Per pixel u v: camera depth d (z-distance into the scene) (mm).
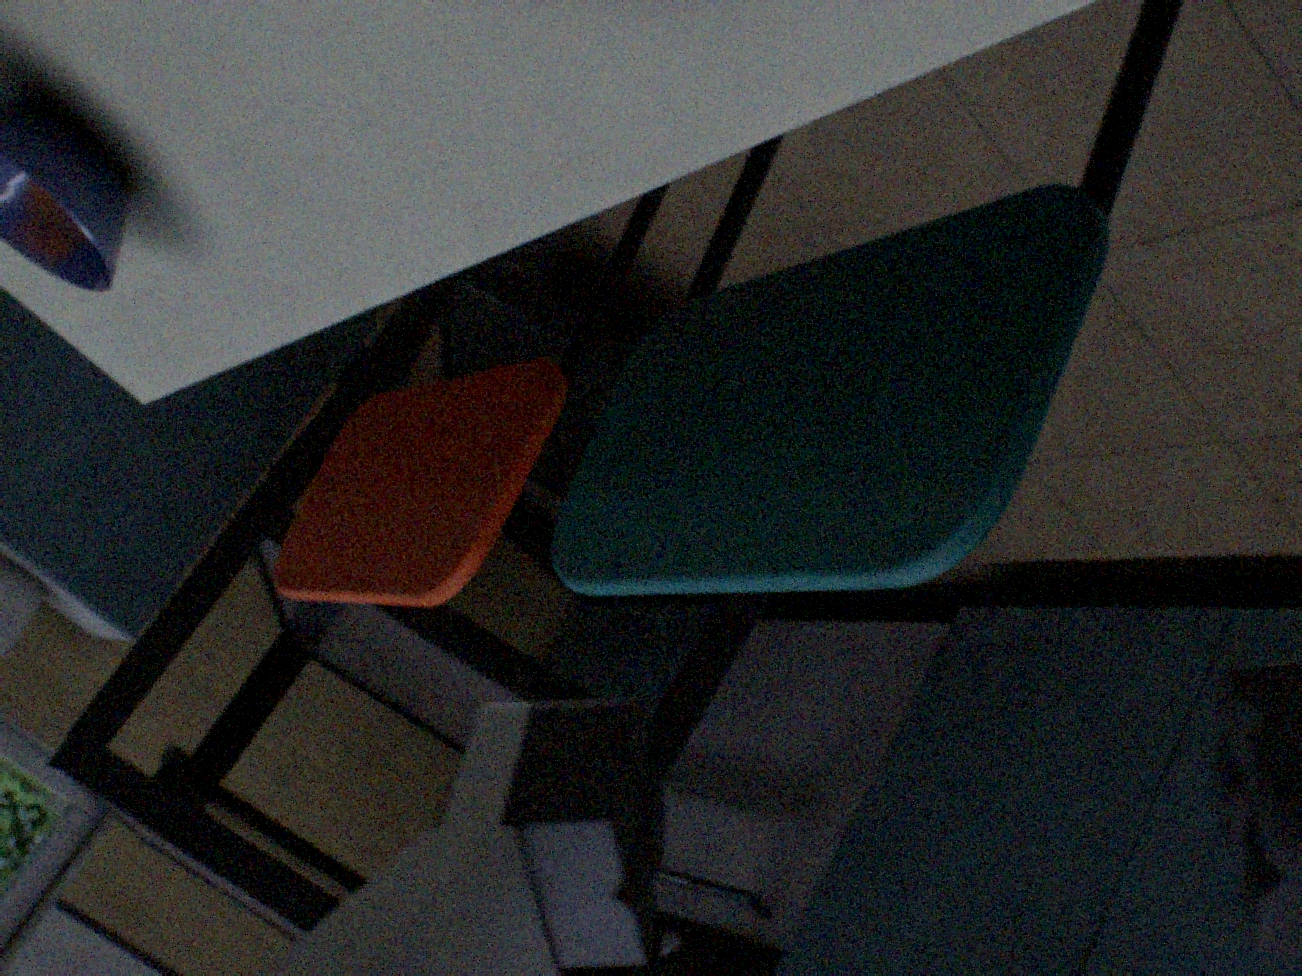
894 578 629
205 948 2822
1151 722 1897
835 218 1889
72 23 866
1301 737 112
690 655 1936
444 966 115
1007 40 1503
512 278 2135
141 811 1786
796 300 822
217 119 866
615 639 3102
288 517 1953
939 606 2594
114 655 2764
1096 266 639
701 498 789
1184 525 2024
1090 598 2243
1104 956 1711
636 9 590
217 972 2831
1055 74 1506
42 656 2694
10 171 1040
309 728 2965
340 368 2705
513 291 2127
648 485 846
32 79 962
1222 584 2068
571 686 1903
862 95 561
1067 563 2271
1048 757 1986
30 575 2490
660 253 2177
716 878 2393
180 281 1118
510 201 763
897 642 2469
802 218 1926
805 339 790
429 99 726
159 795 1796
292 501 1959
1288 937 116
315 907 1764
